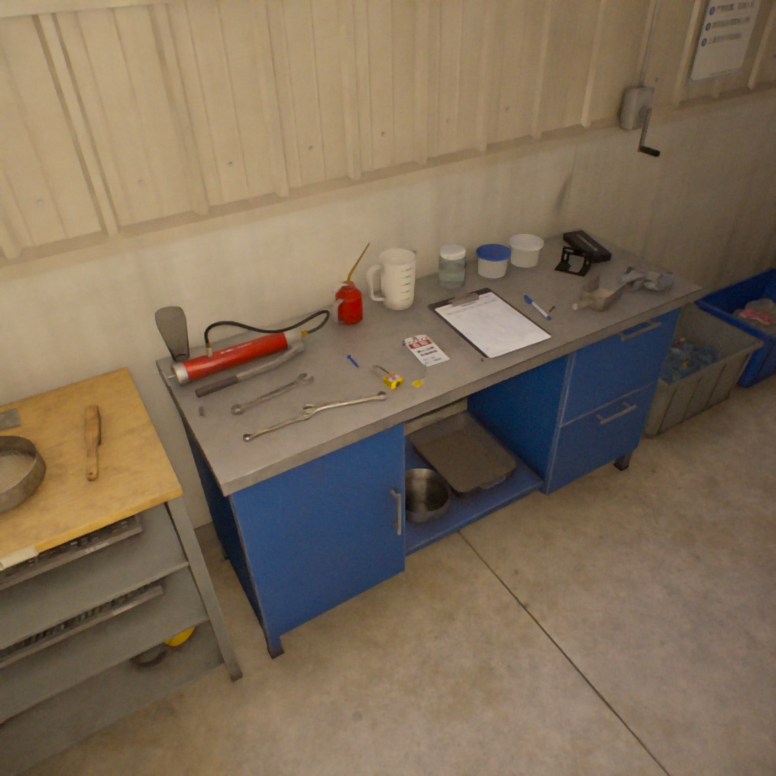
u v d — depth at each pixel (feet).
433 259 6.848
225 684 6.142
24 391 5.263
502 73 6.100
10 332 4.951
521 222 7.248
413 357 5.629
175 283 5.449
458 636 6.492
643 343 6.724
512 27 5.888
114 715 5.544
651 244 8.812
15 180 4.464
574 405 6.664
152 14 4.341
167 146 4.870
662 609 6.690
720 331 9.246
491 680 6.122
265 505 4.996
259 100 5.046
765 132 8.805
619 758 5.551
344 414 5.028
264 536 5.189
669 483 8.105
